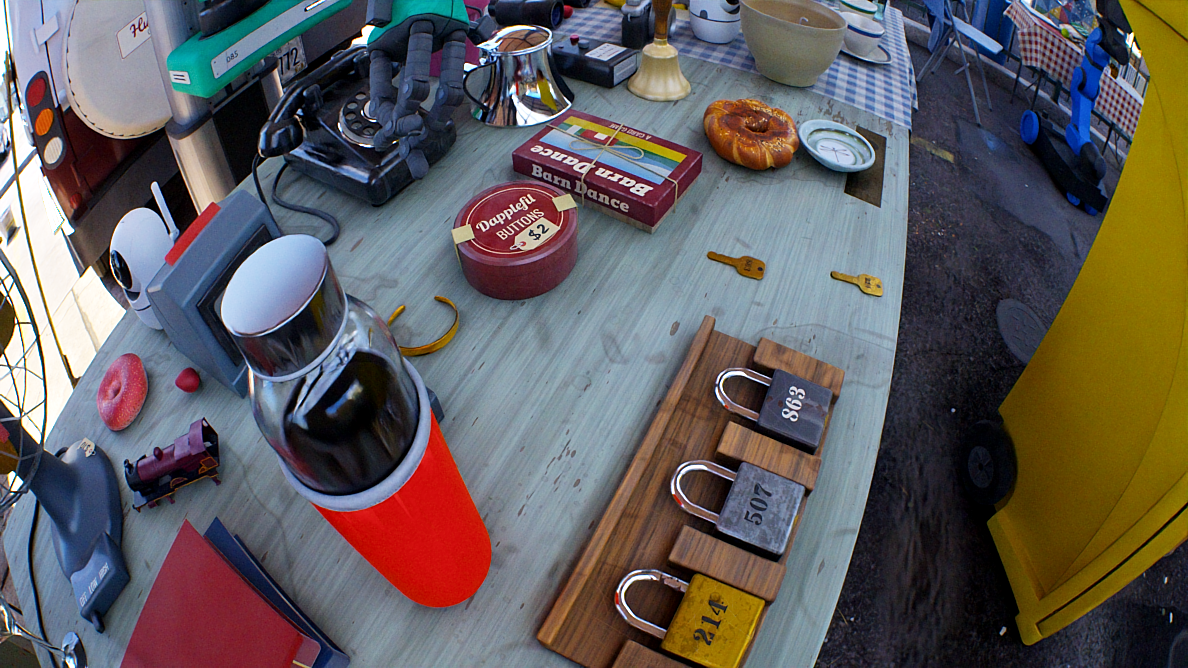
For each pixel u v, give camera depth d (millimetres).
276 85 962
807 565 317
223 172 920
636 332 435
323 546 325
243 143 940
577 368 416
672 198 506
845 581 1008
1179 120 319
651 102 658
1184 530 354
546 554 329
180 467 324
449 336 431
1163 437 453
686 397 389
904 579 990
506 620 302
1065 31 1788
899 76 775
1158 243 452
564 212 463
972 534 1027
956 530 1041
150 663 194
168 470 318
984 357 1349
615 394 401
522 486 358
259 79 902
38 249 2009
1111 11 1156
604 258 485
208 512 330
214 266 347
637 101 659
